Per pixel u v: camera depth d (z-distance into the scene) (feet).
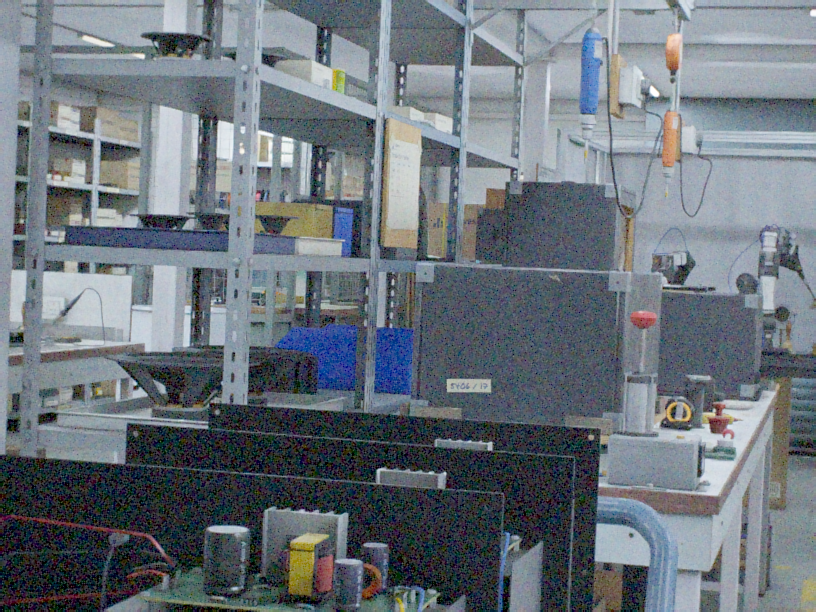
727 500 10.230
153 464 3.958
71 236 10.175
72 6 25.185
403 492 3.076
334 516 3.013
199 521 3.175
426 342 10.240
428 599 2.963
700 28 24.797
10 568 3.274
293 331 14.116
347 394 13.627
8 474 3.271
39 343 10.032
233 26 26.846
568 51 27.018
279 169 26.514
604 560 9.090
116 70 9.880
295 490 3.127
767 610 18.641
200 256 9.760
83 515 3.234
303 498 3.124
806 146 33.887
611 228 14.314
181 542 3.185
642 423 9.148
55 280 21.149
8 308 9.921
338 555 3.005
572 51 27.001
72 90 37.733
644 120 35.665
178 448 3.938
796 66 28.764
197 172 12.606
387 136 12.392
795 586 20.164
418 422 4.470
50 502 3.250
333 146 15.455
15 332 18.877
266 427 4.567
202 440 3.920
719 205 25.914
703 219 25.965
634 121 35.773
